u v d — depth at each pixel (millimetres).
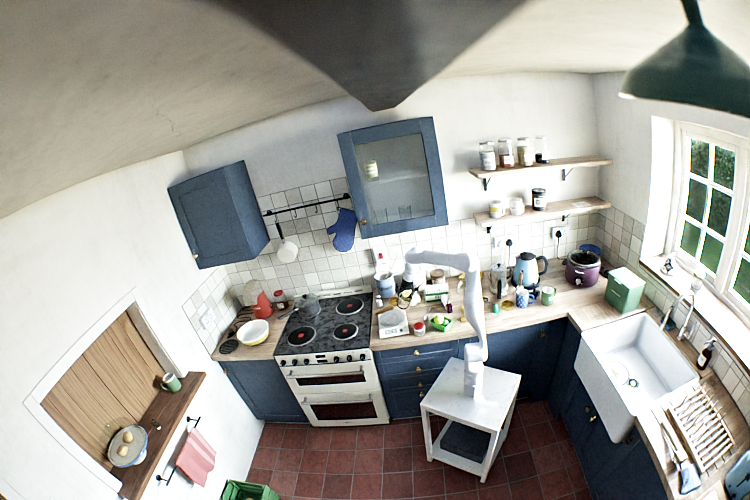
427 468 1670
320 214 1971
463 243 1971
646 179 1144
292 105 1484
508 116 1573
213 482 1465
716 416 459
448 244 1984
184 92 545
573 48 674
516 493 1303
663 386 930
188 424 1459
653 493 508
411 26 144
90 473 715
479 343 1261
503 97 1524
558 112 1503
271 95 989
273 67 609
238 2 73
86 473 695
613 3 248
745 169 464
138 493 814
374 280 2158
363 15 116
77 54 177
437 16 128
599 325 1263
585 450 1183
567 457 1370
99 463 863
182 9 213
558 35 538
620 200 1449
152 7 181
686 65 116
